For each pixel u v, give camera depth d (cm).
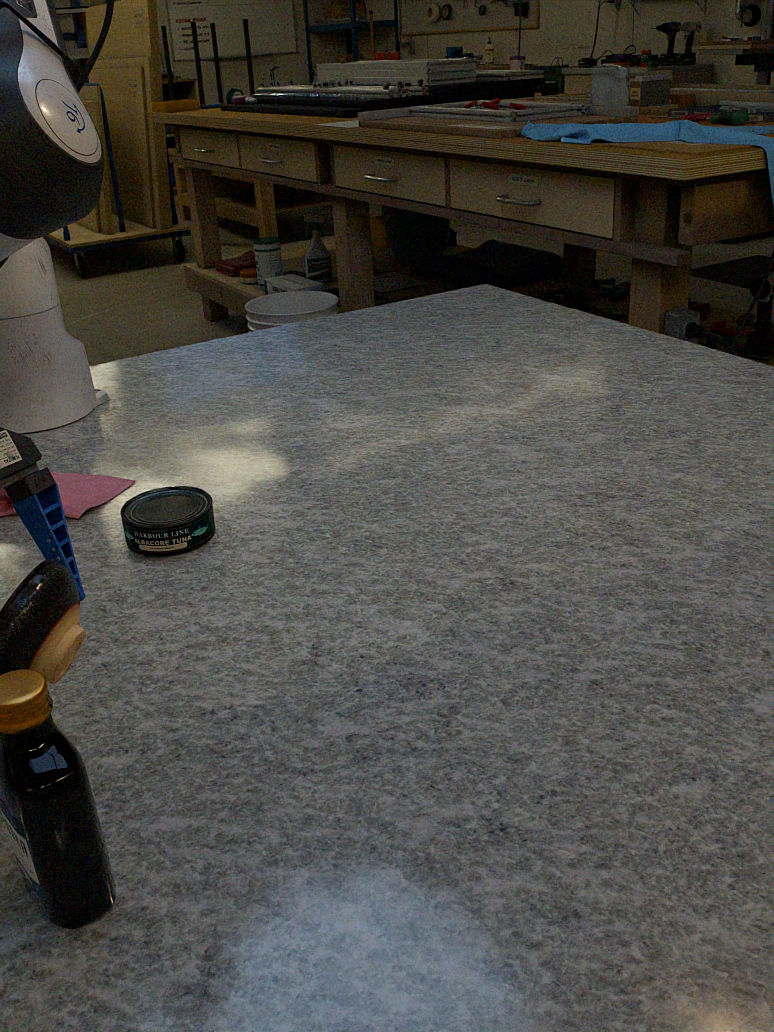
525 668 70.1
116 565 87.5
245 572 85.1
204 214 420.9
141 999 47.0
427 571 83.5
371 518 93.2
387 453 107.4
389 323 155.6
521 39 717.3
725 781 58.5
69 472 107.6
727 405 115.1
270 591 81.9
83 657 74.4
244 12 864.6
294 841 56.1
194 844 56.3
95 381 136.9
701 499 93.0
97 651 75.1
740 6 499.7
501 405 119.1
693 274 471.9
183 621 78.4
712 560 82.5
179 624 78.0
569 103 271.2
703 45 514.3
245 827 57.3
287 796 59.5
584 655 71.2
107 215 542.1
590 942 48.7
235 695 69.1
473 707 66.4
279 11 880.3
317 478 102.4
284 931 50.4
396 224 404.5
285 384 130.9
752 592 77.6
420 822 57.0
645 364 130.4
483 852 54.6
